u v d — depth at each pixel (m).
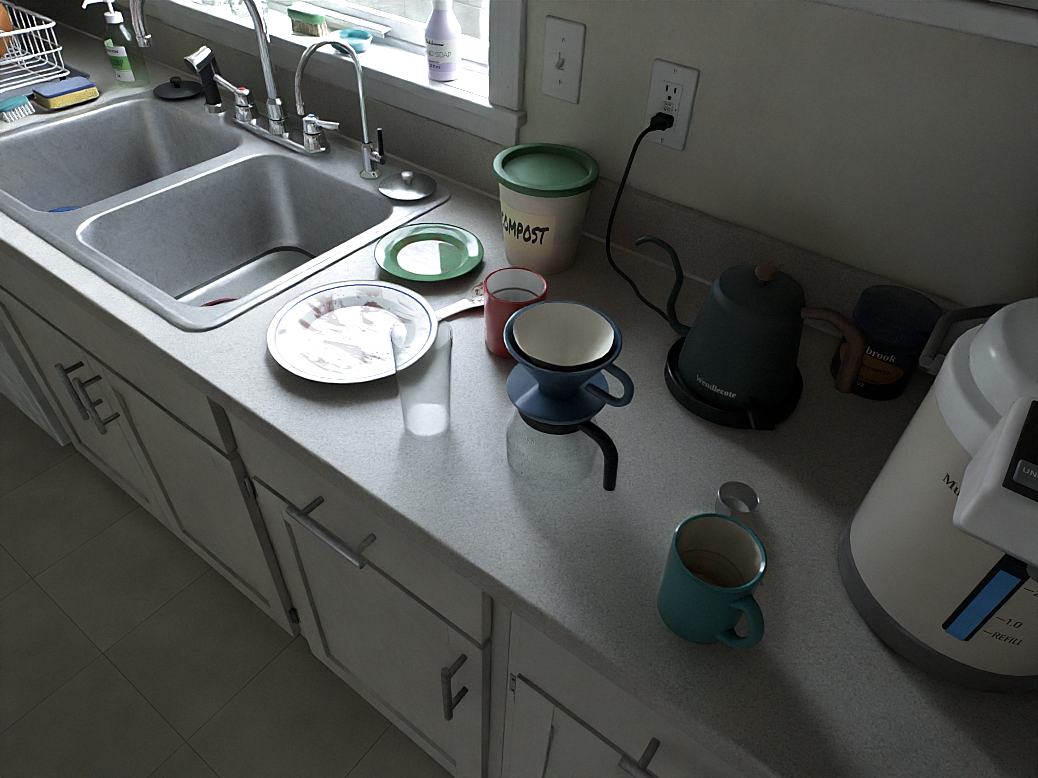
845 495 0.781
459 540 0.716
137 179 1.583
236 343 0.930
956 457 0.528
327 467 0.787
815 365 0.948
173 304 0.981
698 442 0.832
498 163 1.016
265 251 1.440
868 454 0.829
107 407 1.363
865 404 0.894
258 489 1.063
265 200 1.391
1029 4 0.474
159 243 1.252
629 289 1.063
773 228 0.994
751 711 0.600
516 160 1.050
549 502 0.757
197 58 1.397
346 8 1.384
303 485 0.936
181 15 1.545
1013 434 0.444
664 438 0.835
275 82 1.322
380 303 0.994
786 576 0.700
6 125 1.396
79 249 1.073
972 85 0.768
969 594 0.554
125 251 1.207
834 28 0.818
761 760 0.571
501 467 0.790
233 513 1.251
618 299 1.042
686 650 0.638
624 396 0.663
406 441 0.813
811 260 0.964
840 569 0.694
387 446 0.806
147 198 1.203
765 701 0.607
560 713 0.824
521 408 0.701
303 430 0.819
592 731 0.801
